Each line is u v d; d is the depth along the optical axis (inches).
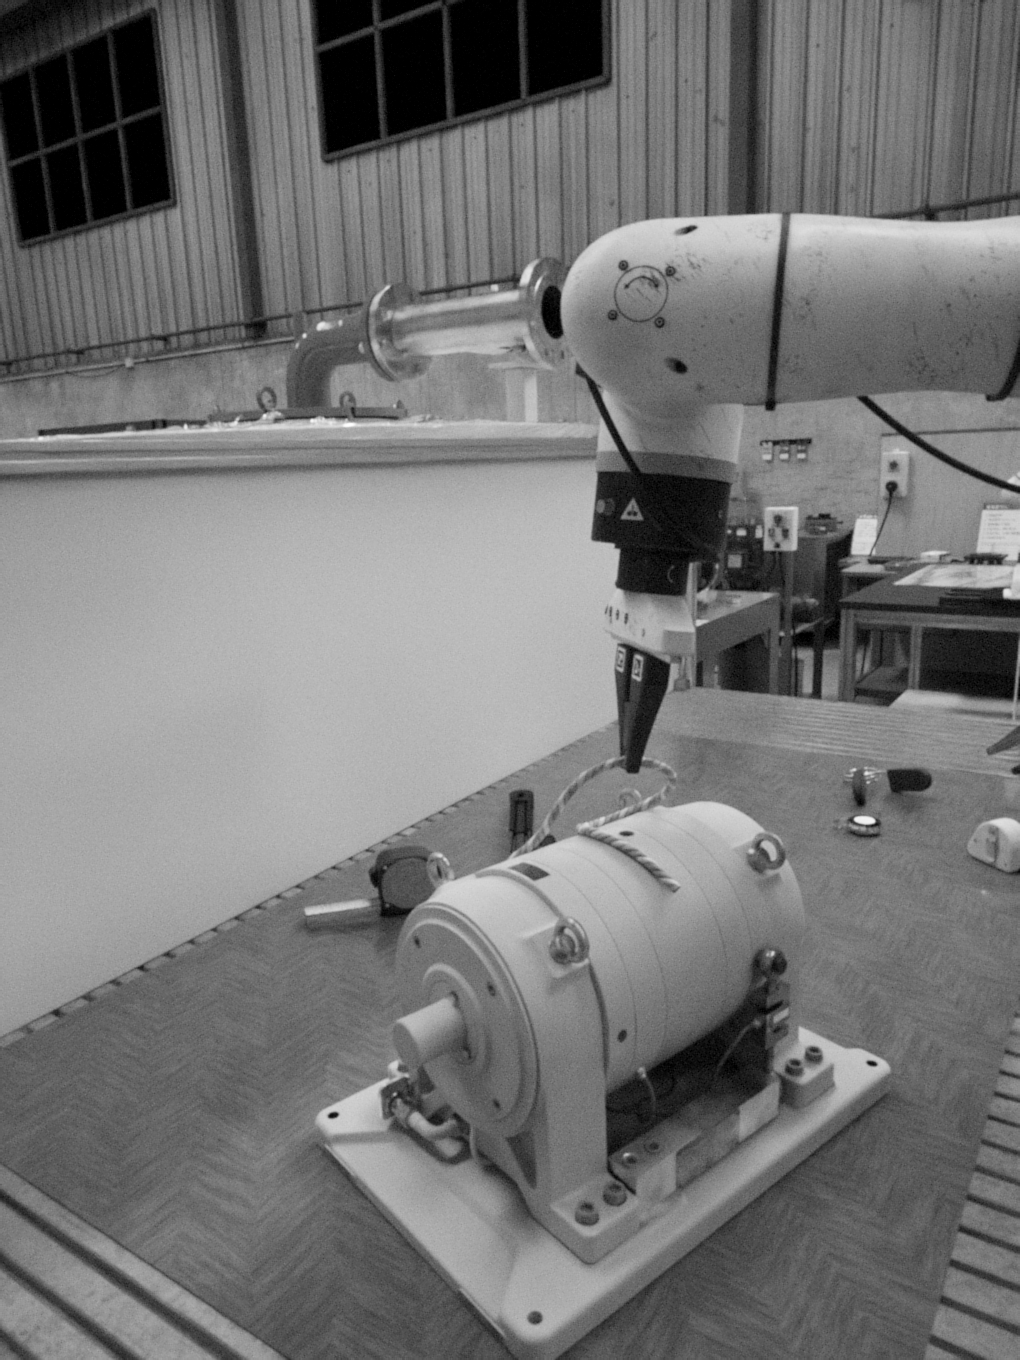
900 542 207.17
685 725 77.19
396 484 53.70
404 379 89.56
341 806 52.54
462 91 318.37
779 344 20.63
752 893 29.62
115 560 39.60
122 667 40.36
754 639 129.21
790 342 20.56
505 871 27.89
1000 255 19.31
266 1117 32.16
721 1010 28.92
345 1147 29.87
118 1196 28.88
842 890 47.10
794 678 188.81
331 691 51.00
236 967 41.97
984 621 128.05
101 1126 32.02
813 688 193.00
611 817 33.01
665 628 26.61
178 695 42.87
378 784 54.96
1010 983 38.44
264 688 47.06
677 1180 26.89
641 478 24.47
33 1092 33.94
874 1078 31.69
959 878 47.92
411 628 56.05
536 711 68.71
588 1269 24.56
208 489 43.12
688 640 26.70
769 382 21.35
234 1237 27.17
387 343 86.59
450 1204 27.41
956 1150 29.46
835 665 246.36
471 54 313.74
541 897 26.75
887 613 134.42
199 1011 38.65
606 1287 24.11
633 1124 29.91
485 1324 23.99
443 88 322.06
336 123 349.29
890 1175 28.55
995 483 26.33
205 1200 28.59
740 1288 24.88
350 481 50.63
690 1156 27.11
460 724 61.09
